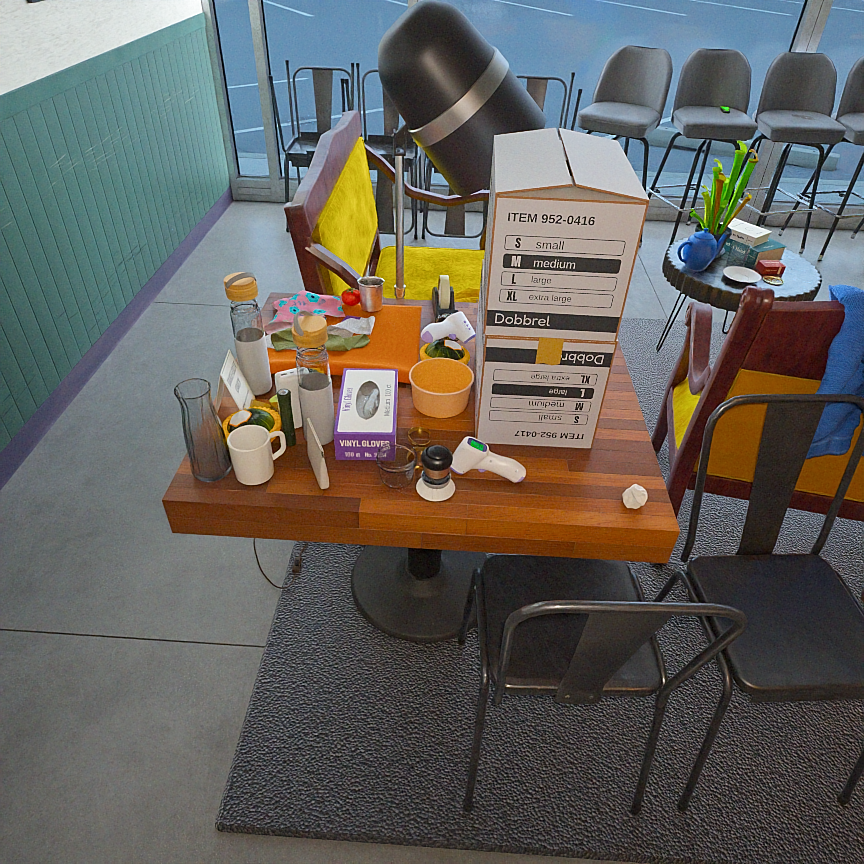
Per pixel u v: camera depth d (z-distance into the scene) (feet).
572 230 3.703
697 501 4.990
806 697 4.459
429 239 13.662
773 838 4.991
